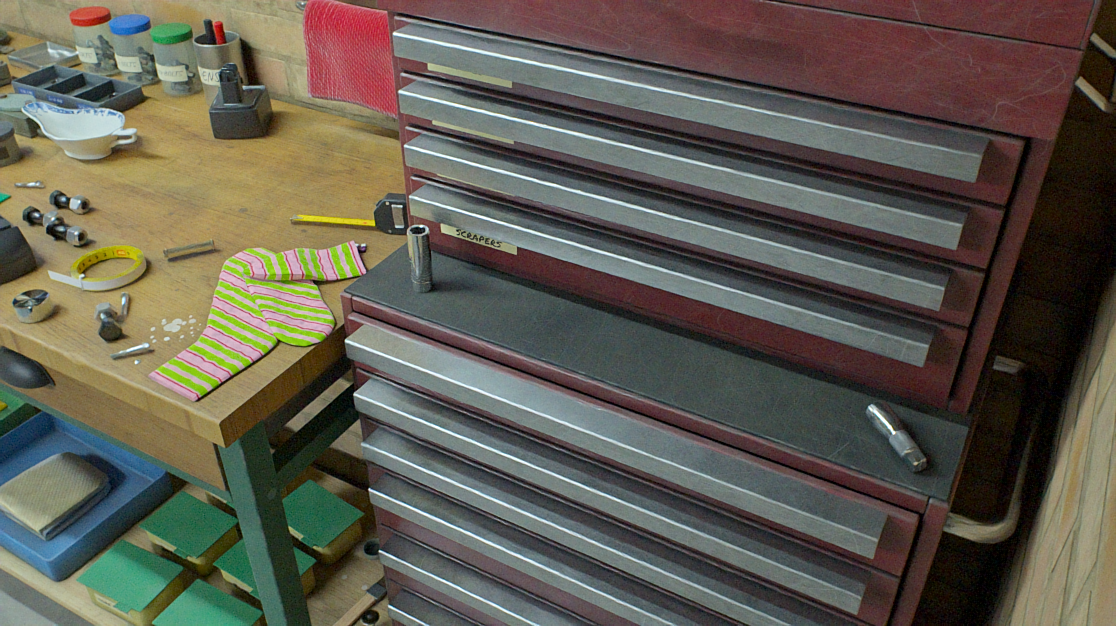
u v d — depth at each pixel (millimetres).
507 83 944
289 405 1195
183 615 1557
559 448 1003
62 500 1797
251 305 1125
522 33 907
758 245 858
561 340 996
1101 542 540
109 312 1097
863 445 868
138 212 1319
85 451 1951
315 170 1421
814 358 932
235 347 1060
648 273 936
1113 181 1054
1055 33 686
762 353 979
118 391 1043
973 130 752
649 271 934
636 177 927
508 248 1057
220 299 1133
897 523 830
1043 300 1160
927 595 1491
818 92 794
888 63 754
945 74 738
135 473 1900
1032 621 722
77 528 1784
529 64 880
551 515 1029
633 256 943
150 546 1755
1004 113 731
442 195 1044
